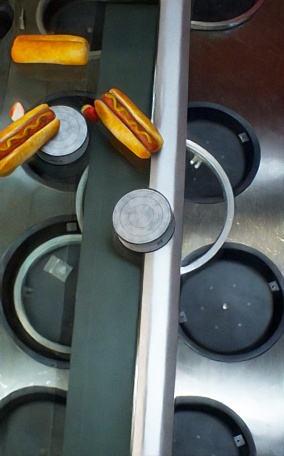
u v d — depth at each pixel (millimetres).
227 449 1510
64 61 1242
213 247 1596
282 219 1654
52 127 1127
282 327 1553
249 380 1513
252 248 1620
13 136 1108
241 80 1793
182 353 1533
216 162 1670
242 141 1736
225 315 1622
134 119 1188
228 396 1500
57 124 1131
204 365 1524
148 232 1101
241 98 1773
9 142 1103
